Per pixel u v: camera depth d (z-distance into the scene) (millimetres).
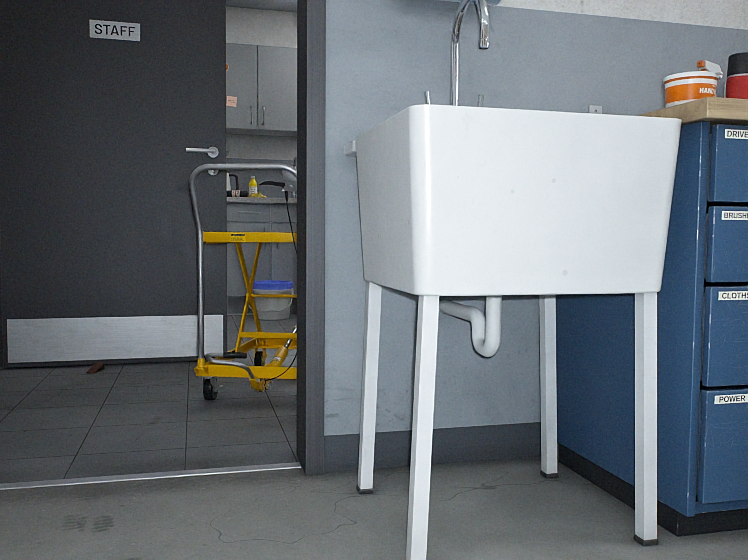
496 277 1304
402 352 1896
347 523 1539
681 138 1447
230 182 5852
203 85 3368
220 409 2521
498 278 1305
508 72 1921
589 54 1978
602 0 1978
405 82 1852
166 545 1424
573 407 1868
